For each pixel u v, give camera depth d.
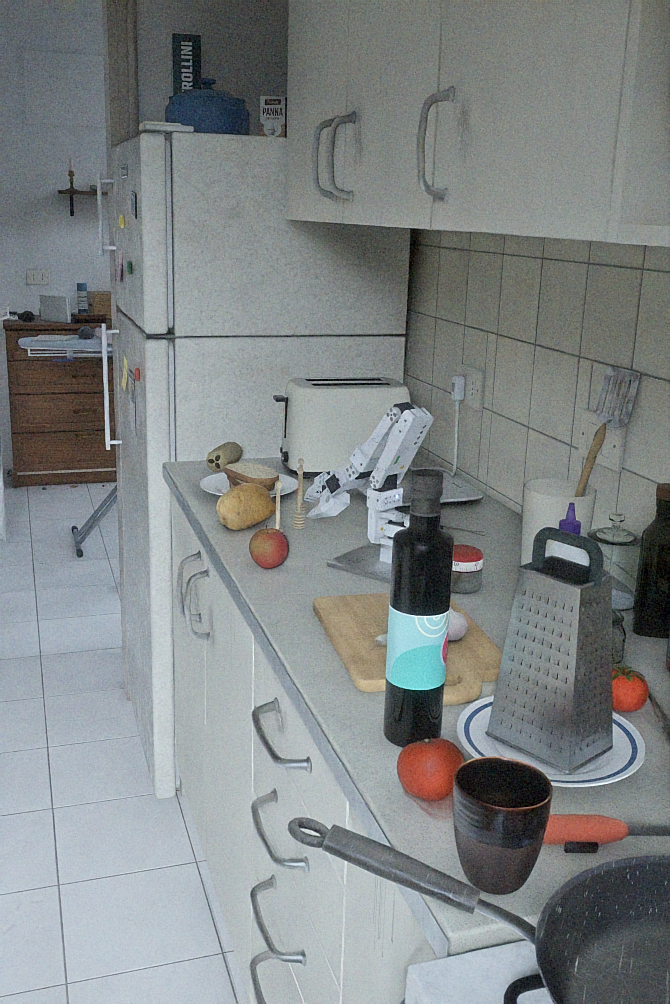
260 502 1.742
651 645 1.330
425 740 0.964
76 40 5.119
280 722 1.361
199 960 1.991
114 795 2.537
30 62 5.082
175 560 2.227
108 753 2.730
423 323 2.299
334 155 1.795
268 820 1.467
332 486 1.634
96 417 5.236
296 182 2.038
